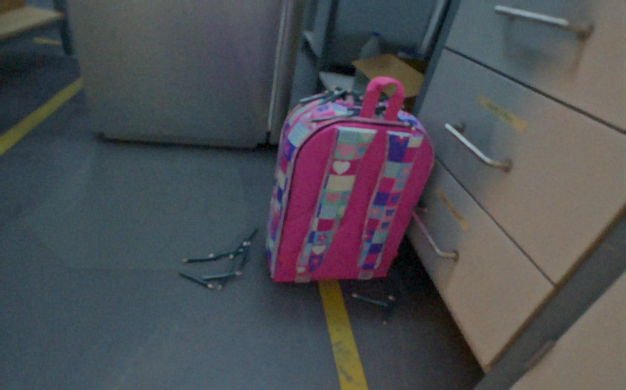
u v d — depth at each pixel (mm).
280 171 672
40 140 1049
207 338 631
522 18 468
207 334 638
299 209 669
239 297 721
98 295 659
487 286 549
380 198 681
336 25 1963
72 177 933
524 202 490
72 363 550
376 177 668
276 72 1136
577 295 414
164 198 939
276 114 1203
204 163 1130
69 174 942
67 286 661
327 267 786
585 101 414
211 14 979
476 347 563
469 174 608
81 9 899
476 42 613
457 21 671
